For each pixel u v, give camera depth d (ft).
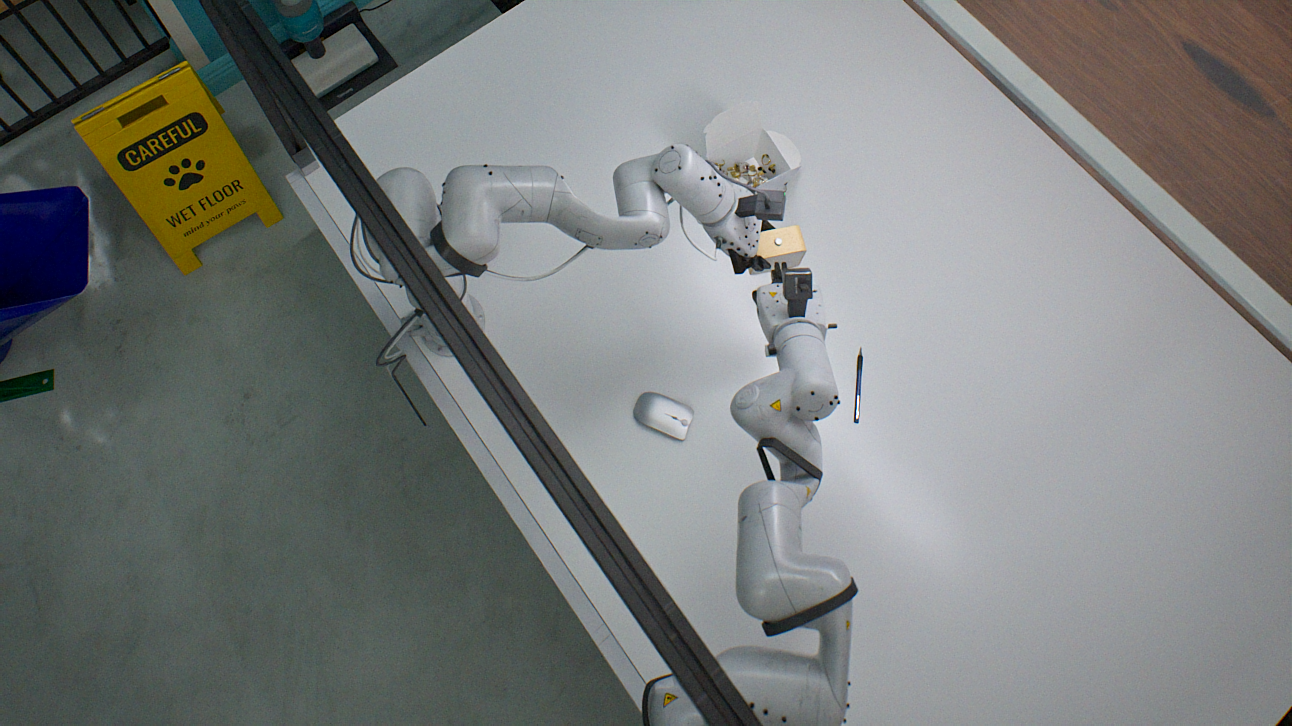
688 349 7.329
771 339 5.847
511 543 8.836
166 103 9.607
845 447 7.011
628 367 7.268
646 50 8.505
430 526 8.901
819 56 8.477
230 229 10.196
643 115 8.218
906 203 7.859
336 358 9.590
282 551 8.807
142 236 10.162
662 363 7.282
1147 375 7.240
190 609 8.597
